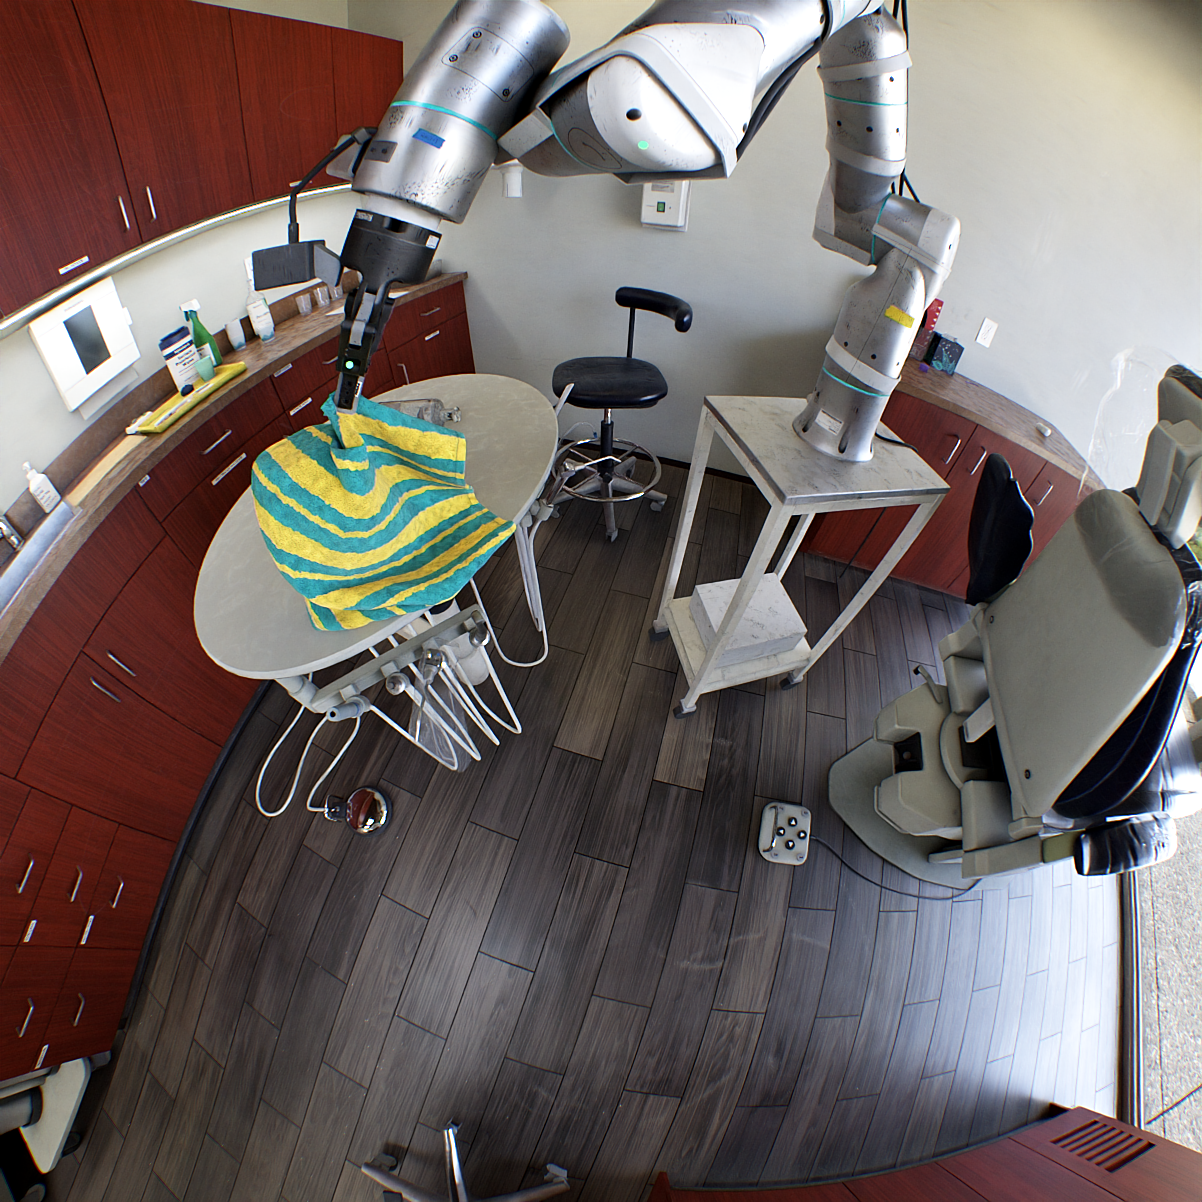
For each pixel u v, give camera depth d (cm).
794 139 79.1
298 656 34.3
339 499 30.2
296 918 68.1
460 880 84.6
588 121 14.1
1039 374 100.8
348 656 35.7
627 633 136.8
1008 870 42.1
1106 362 77.5
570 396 122.0
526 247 133.3
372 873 81.8
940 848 87.0
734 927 79.9
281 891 71.8
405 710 113.6
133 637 55.8
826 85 20.7
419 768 102.8
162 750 63.4
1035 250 67.8
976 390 108.2
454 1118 38.8
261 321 97.4
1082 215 45.2
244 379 72.5
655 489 187.4
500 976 69.5
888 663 132.1
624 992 69.0
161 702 64.5
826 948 73.9
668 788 104.5
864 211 34.7
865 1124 32.5
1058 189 44.6
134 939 33.9
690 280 131.0
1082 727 30.6
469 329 168.0
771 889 86.1
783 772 107.5
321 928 68.4
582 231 124.6
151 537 58.8
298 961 59.9
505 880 86.0
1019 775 42.8
